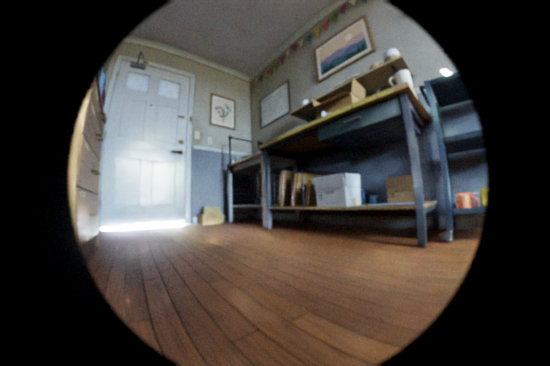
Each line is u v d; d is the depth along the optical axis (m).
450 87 0.846
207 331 0.321
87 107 0.583
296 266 0.687
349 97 1.184
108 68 1.774
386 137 1.226
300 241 1.110
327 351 0.262
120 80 1.885
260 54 2.598
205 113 2.573
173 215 2.167
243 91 3.043
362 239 1.062
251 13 1.910
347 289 0.477
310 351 0.266
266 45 2.430
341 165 1.746
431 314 0.300
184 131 2.361
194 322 0.348
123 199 1.843
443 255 0.627
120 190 1.833
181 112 2.356
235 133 2.857
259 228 1.726
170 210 2.152
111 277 0.536
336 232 1.343
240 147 2.887
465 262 0.503
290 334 0.313
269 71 2.702
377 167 1.484
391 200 1.166
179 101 2.349
